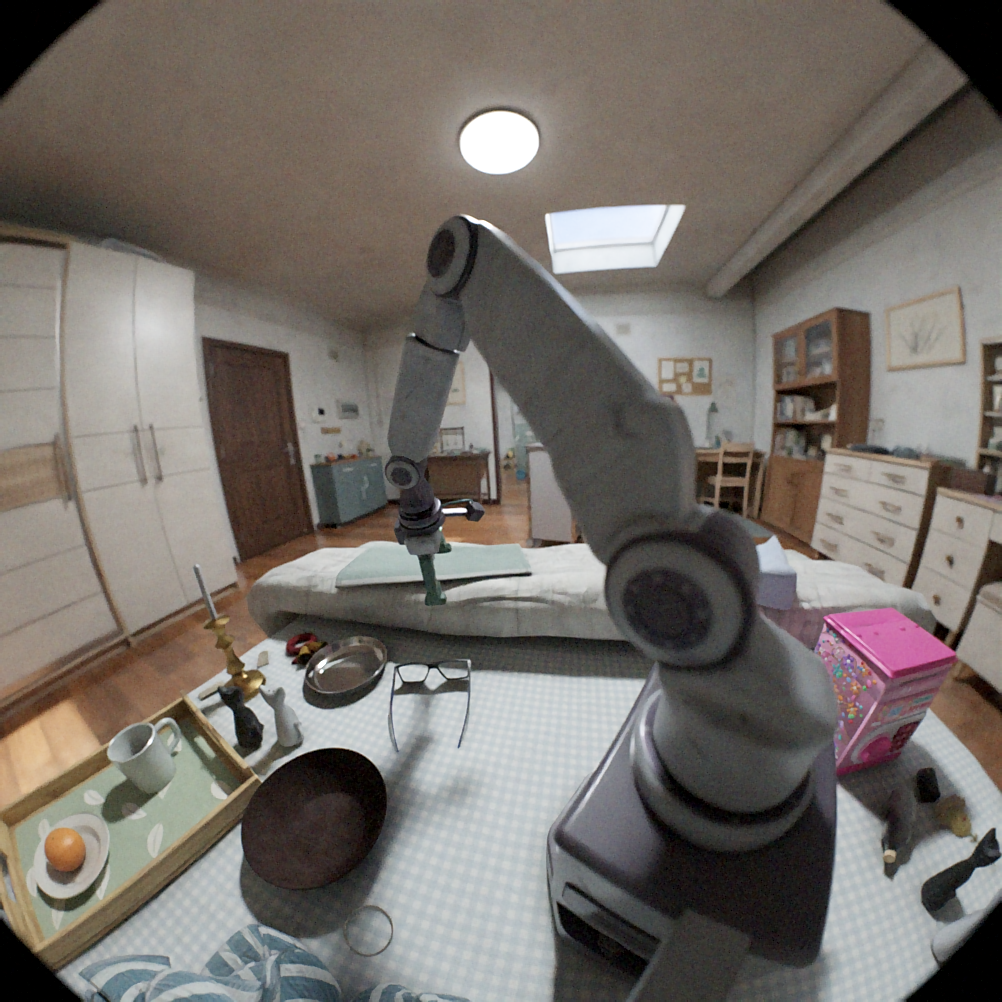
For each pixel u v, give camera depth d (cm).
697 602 12.2
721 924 7.1
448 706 46.9
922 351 97.8
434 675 54.0
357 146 115.3
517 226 208.6
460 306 24.7
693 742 12.7
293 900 17.9
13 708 48.6
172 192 99.3
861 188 97.3
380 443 443.9
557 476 18.4
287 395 292.8
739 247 206.2
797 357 192.3
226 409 227.6
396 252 232.0
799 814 9.7
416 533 41.6
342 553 84.3
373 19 46.5
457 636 65.5
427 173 145.5
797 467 206.7
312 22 40.6
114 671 97.3
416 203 172.9
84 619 94.6
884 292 114.9
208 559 170.2
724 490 344.7
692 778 12.6
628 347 332.8
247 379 245.3
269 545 277.1
